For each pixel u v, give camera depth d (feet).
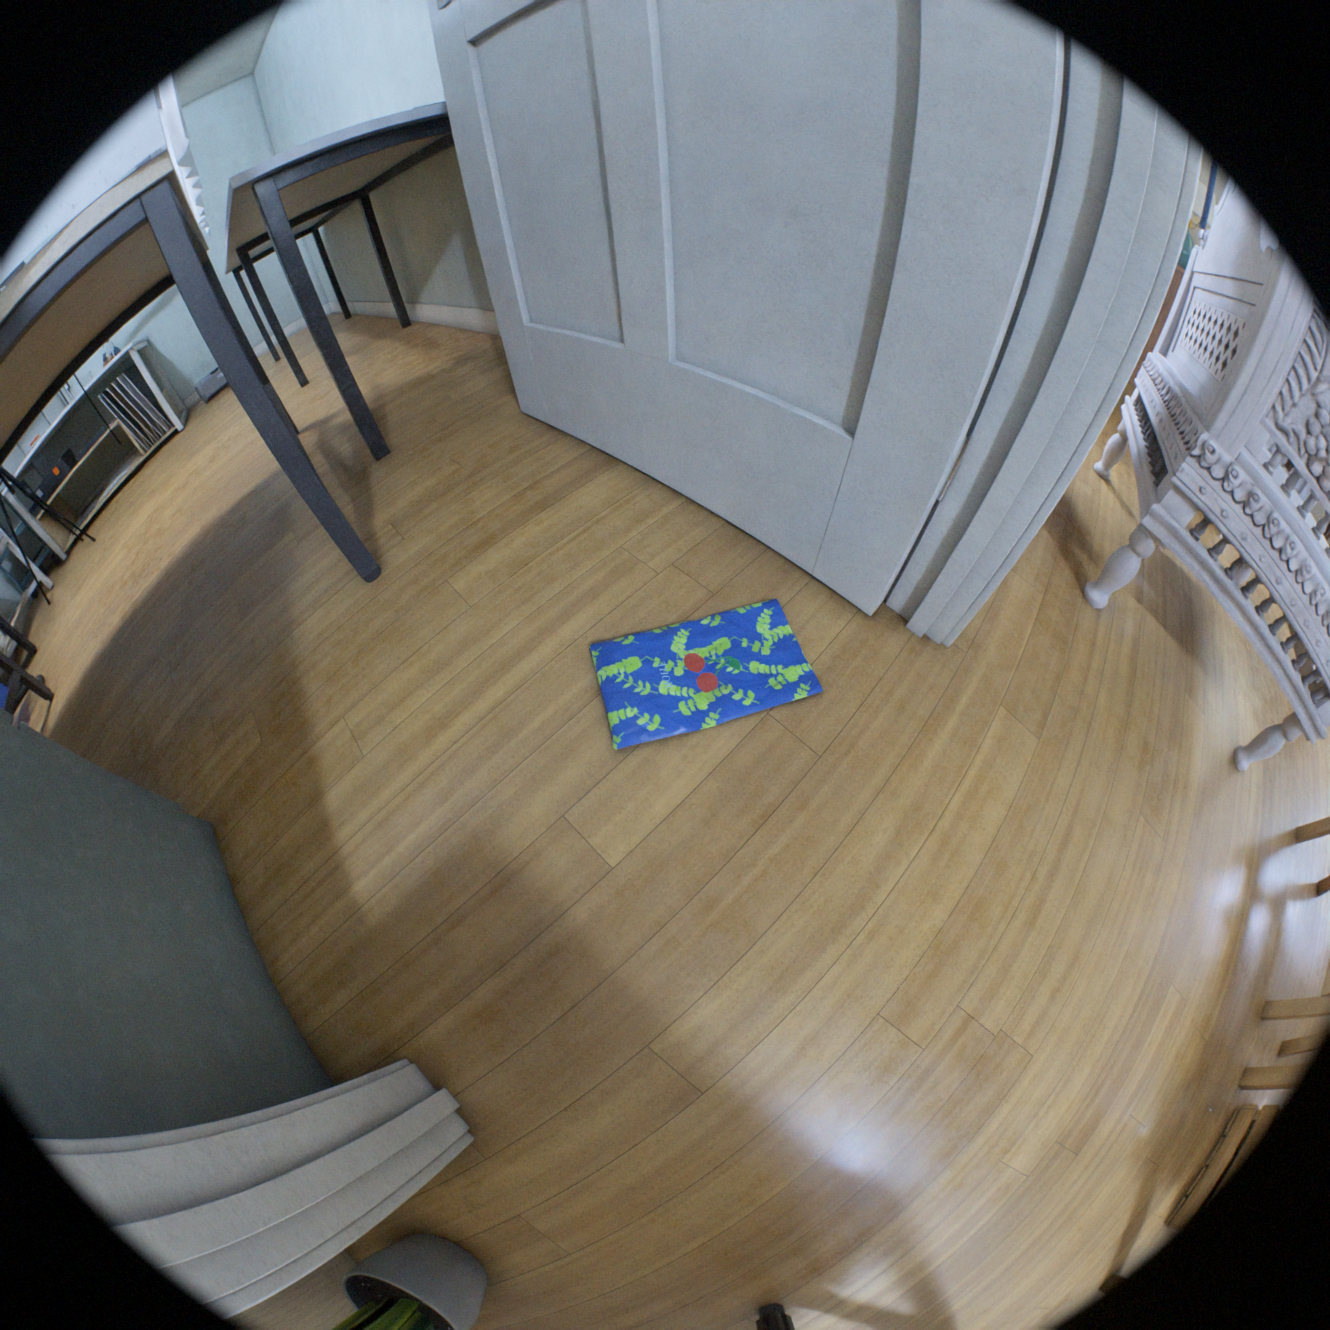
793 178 0.787
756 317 1.324
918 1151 0.882
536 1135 1.059
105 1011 0.419
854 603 1.969
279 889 1.500
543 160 1.158
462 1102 1.114
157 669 2.188
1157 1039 0.760
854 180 0.685
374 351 4.537
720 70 0.520
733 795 1.642
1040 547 2.167
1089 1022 0.965
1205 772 1.344
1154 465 1.384
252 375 1.124
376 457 2.900
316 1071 1.075
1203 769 1.356
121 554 3.273
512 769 1.739
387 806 1.683
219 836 1.609
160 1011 0.637
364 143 1.079
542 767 1.737
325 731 1.863
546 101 0.843
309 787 1.731
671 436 2.105
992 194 0.453
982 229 0.555
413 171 2.486
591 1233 0.823
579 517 2.381
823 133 0.596
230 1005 0.965
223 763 1.804
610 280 1.601
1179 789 1.350
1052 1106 0.812
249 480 3.244
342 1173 0.492
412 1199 0.846
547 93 0.801
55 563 4.066
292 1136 0.503
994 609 1.960
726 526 2.283
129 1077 0.333
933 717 1.720
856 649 1.897
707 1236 0.800
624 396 2.119
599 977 1.359
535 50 0.578
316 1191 0.384
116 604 2.736
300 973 1.325
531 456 2.710
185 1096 0.470
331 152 0.998
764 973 1.330
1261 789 1.142
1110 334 0.547
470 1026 1.269
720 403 1.726
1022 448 1.000
